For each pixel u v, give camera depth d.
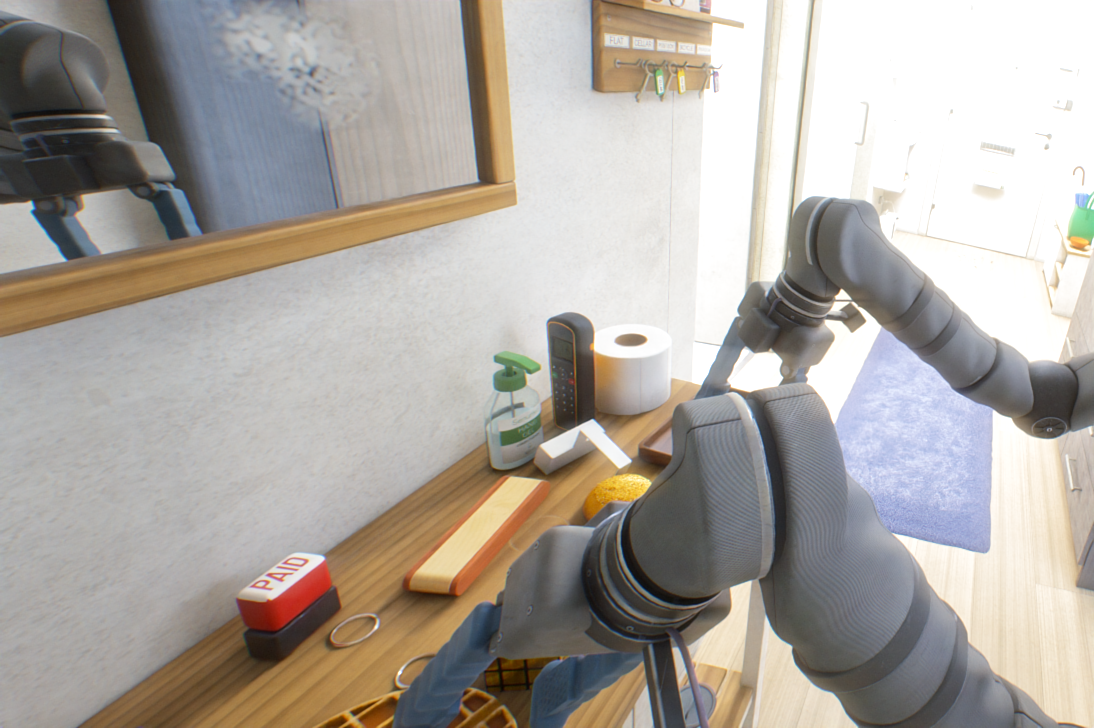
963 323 0.645
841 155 3.031
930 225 5.116
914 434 2.372
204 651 0.485
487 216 0.696
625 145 0.931
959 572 1.772
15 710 0.398
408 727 0.310
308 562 0.500
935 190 5.002
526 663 0.496
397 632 0.529
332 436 0.570
